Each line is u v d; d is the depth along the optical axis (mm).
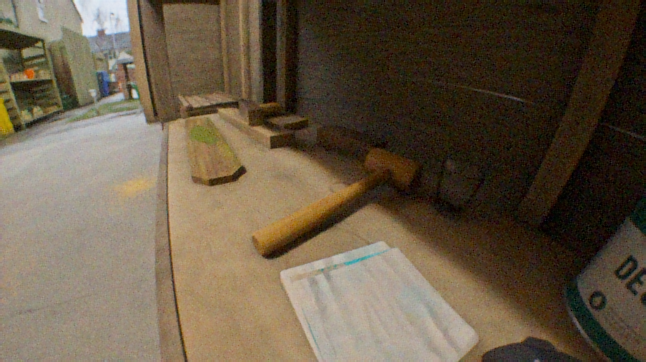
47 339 254
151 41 636
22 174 835
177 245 235
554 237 265
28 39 2215
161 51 671
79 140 1347
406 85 471
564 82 209
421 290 184
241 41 1247
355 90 623
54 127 1993
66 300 327
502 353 105
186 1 1382
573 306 139
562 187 223
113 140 1282
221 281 198
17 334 242
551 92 230
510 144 309
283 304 180
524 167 296
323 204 261
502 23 257
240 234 257
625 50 117
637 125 140
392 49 470
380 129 582
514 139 301
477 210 308
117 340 286
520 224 274
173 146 533
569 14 171
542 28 209
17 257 389
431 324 154
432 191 358
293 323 165
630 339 80
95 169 873
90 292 354
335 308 172
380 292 185
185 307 171
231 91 1879
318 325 159
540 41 219
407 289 186
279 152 494
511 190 324
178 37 1499
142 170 858
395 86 499
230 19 1483
